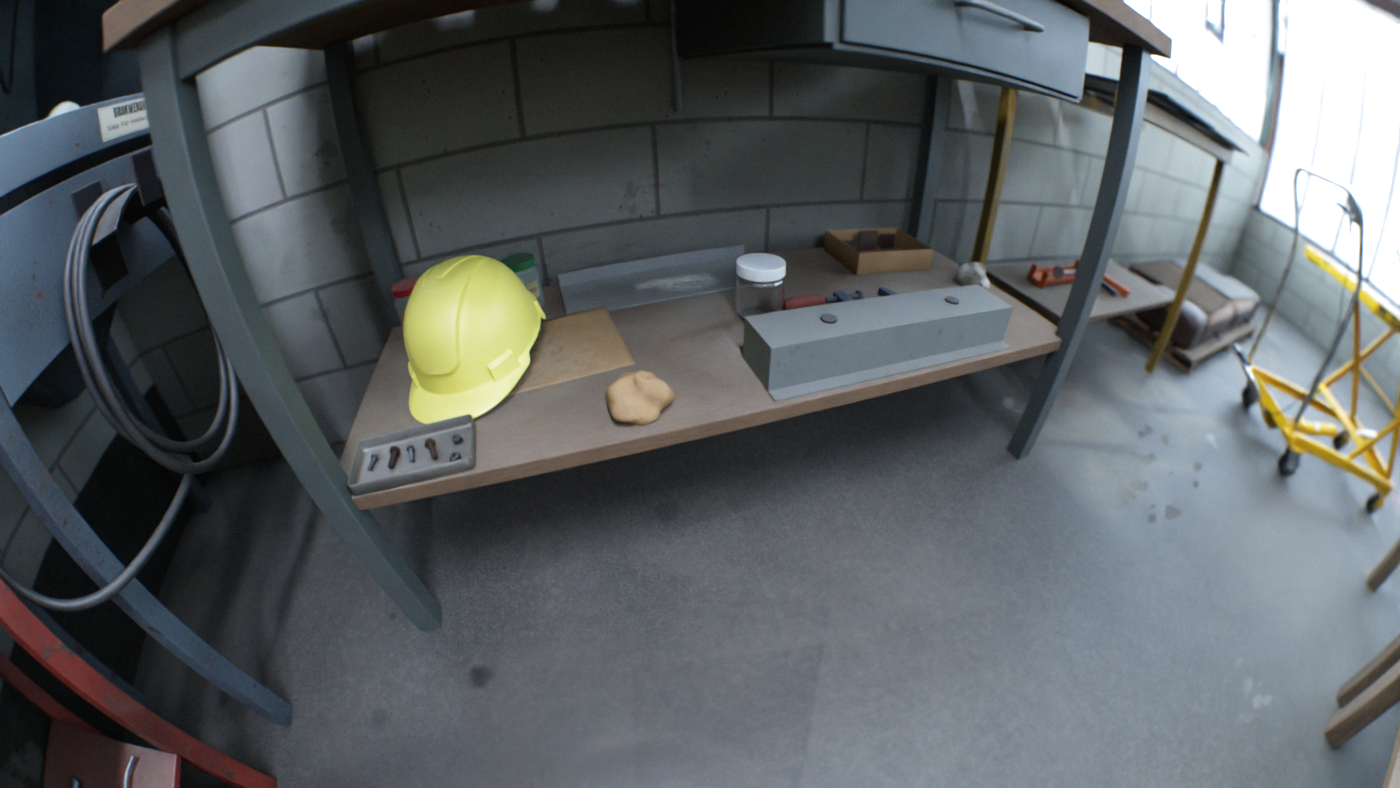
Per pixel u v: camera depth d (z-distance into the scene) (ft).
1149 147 4.125
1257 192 5.853
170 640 1.036
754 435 3.396
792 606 2.343
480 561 2.561
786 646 2.166
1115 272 3.933
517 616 2.294
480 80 2.323
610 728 1.847
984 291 2.502
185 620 1.882
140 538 1.928
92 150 0.720
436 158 2.507
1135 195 4.540
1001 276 3.577
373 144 2.302
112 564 0.844
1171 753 1.280
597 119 2.700
